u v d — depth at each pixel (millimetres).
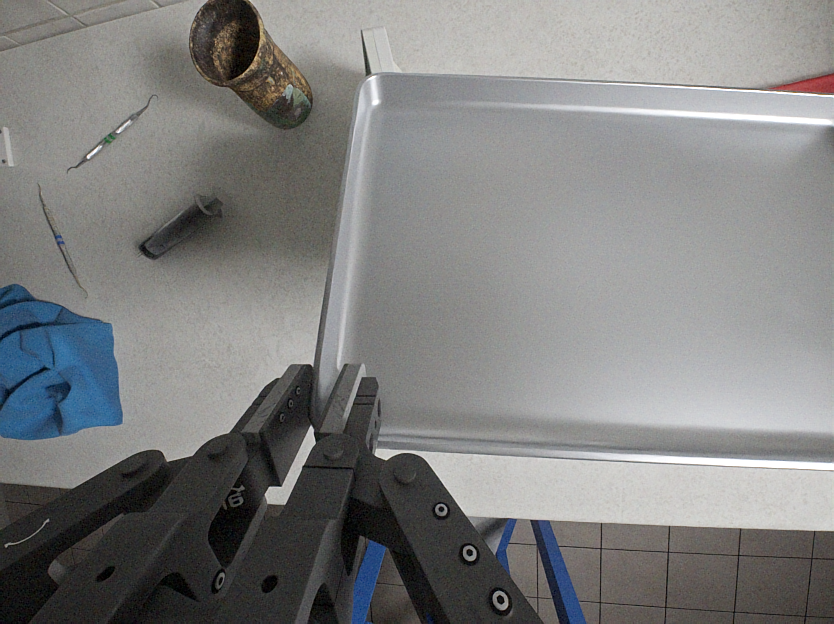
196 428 410
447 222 155
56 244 416
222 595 69
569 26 297
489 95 173
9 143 409
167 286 395
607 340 136
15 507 1740
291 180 356
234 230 373
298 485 69
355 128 155
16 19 359
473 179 163
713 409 126
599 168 165
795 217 155
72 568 72
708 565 1186
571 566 1271
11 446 468
